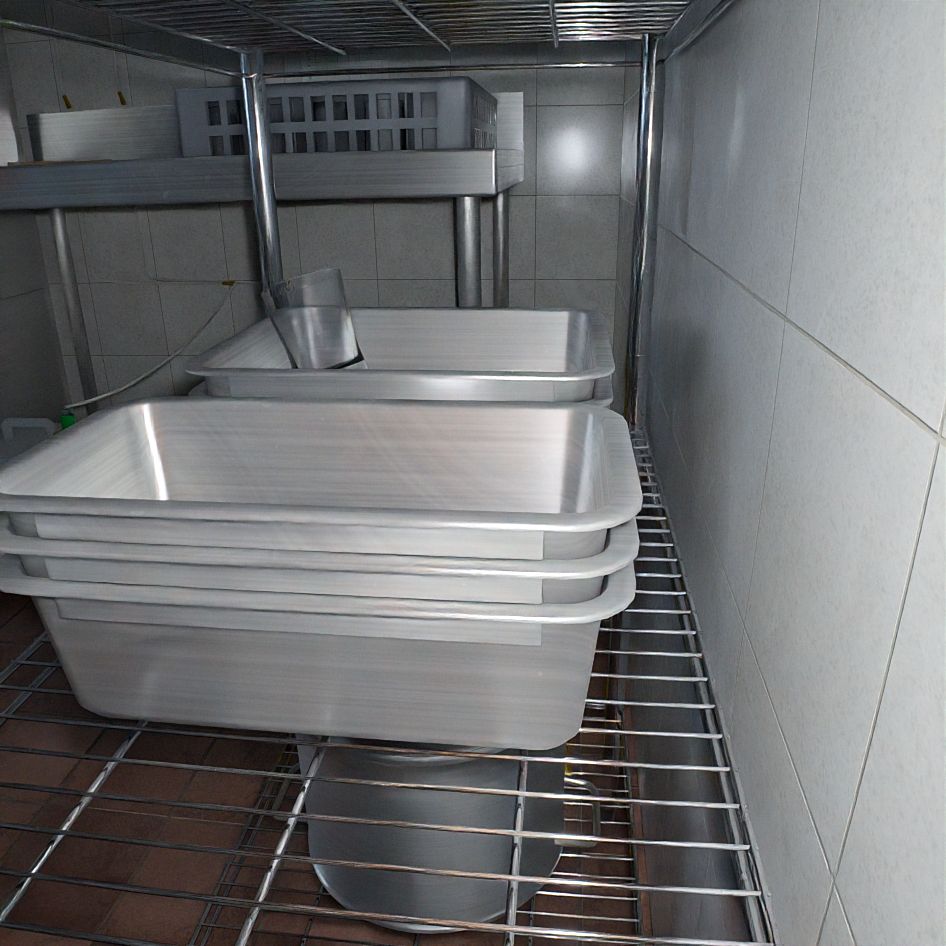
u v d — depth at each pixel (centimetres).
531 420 47.6
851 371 32.9
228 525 35.2
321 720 40.3
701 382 69.7
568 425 47.3
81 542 36.4
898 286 28.2
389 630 36.3
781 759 41.2
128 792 118.1
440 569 33.7
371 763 67.2
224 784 119.8
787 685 40.8
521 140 181.4
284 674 39.0
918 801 25.2
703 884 60.4
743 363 53.3
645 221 80.0
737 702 51.9
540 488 48.7
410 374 55.1
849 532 32.7
